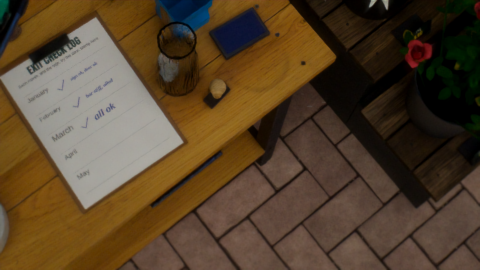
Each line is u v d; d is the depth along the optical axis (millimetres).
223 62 1819
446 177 2411
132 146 1744
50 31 1823
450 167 2421
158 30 1836
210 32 1829
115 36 1827
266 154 2532
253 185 2638
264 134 2367
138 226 2382
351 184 2654
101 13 1843
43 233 1682
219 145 1758
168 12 1737
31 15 1833
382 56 2268
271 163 2664
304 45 1841
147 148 1744
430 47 2064
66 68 1793
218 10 1859
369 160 2682
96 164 1728
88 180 1716
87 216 1697
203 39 1834
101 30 1825
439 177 2410
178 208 2404
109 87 1783
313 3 2309
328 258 2575
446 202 2655
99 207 1704
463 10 2324
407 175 2525
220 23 1849
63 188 1713
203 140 1760
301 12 2449
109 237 2368
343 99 2589
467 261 2592
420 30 2264
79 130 1750
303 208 2621
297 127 2710
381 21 2301
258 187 2637
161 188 1723
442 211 2640
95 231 1688
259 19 1844
